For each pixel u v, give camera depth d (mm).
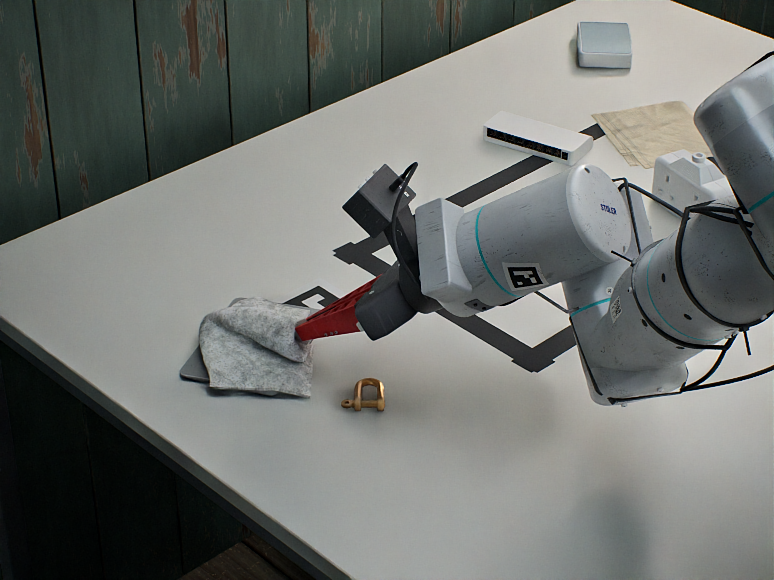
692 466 1676
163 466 2486
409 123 2288
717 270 1366
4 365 2183
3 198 2069
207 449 1694
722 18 3068
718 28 2553
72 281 1953
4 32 1969
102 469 2395
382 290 1679
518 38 2519
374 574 1543
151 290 1938
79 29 2045
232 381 1764
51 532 2375
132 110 2158
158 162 2228
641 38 2521
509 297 1632
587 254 1556
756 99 1273
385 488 1645
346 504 1625
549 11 2693
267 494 1637
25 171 2076
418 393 1775
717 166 2191
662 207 2103
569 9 2609
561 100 2348
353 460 1681
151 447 1762
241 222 2066
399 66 2491
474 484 1651
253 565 2649
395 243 1652
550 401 1765
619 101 2347
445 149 2226
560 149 2184
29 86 2027
